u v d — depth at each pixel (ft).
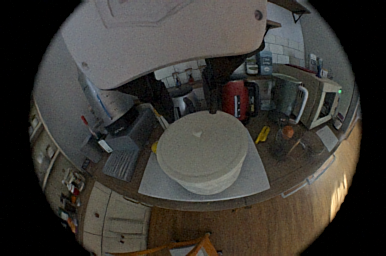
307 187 1.431
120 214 1.365
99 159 1.573
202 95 1.885
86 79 0.702
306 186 1.497
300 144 0.811
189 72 1.884
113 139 1.403
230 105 1.323
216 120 0.905
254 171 0.791
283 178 0.646
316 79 0.476
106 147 1.638
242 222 1.823
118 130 1.351
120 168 1.224
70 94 1.241
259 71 1.568
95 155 1.470
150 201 0.826
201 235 1.764
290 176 0.614
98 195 1.070
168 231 1.966
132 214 1.758
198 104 1.434
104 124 1.209
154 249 0.732
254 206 2.141
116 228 0.900
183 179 0.532
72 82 1.225
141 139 1.601
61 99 0.852
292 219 0.905
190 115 1.087
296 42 0.881
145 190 0.873
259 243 0.847
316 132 0.748
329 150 0.392
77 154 1.445
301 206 1.049
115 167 1.312
